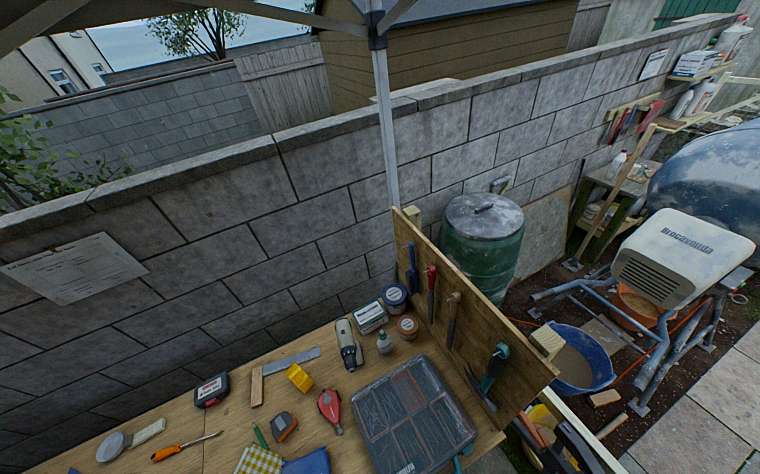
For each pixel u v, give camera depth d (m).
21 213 0.735
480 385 0.710
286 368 1.037
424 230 1.531
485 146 1.355
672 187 1.050
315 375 1.002
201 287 1.087
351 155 1.046
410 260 0.867
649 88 1.747
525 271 2.145
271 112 4.451
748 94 3.194
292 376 0.902
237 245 1.048
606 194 2.327
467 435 0.771
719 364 1.524
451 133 1.207
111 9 0.440
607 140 1.828
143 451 0.876
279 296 1.317
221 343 1.325
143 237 0.870
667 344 1.011
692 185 0.980
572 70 1.317
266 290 1.254
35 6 0.402
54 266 0.785
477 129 1.263
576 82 1.383
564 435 0.531
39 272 0.776
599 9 6.268
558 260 2.287
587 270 2.167
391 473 0.731
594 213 2.133
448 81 1.197
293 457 0.814
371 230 1.337
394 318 1.144
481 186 1.535
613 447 1.324
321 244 1.243
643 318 1.603
